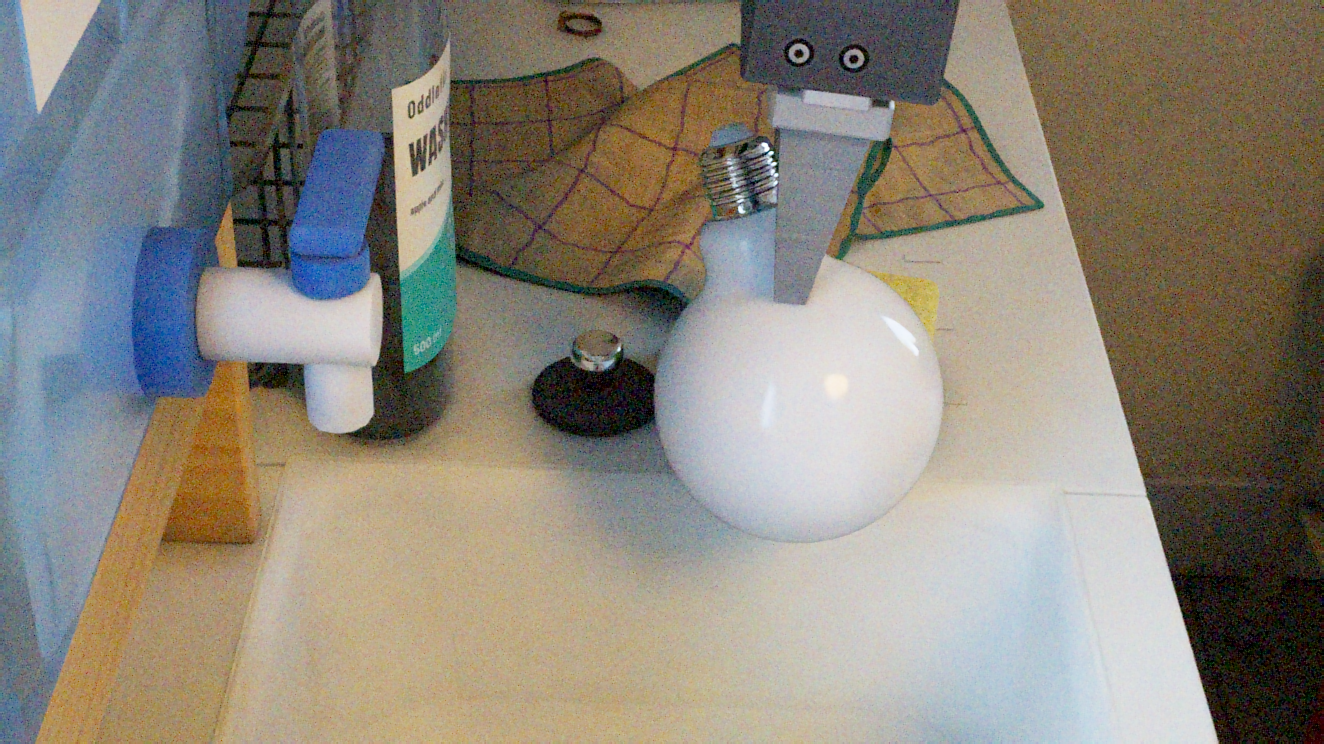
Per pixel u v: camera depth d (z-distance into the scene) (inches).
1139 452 77.90
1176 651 26.33
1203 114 69.53
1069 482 29.11
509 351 31.22
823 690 30.54
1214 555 80.00
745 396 24.83
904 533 29.10
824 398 24.69
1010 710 28.98
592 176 34.30
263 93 37.61
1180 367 75.60
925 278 33.35
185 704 24.89
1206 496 78.30
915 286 30.26
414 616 29.81
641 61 39.24
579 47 39.62
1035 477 29.18
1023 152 36.90
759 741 30.63
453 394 30.26
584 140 34.96
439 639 30.07
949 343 31.85
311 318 18.38
